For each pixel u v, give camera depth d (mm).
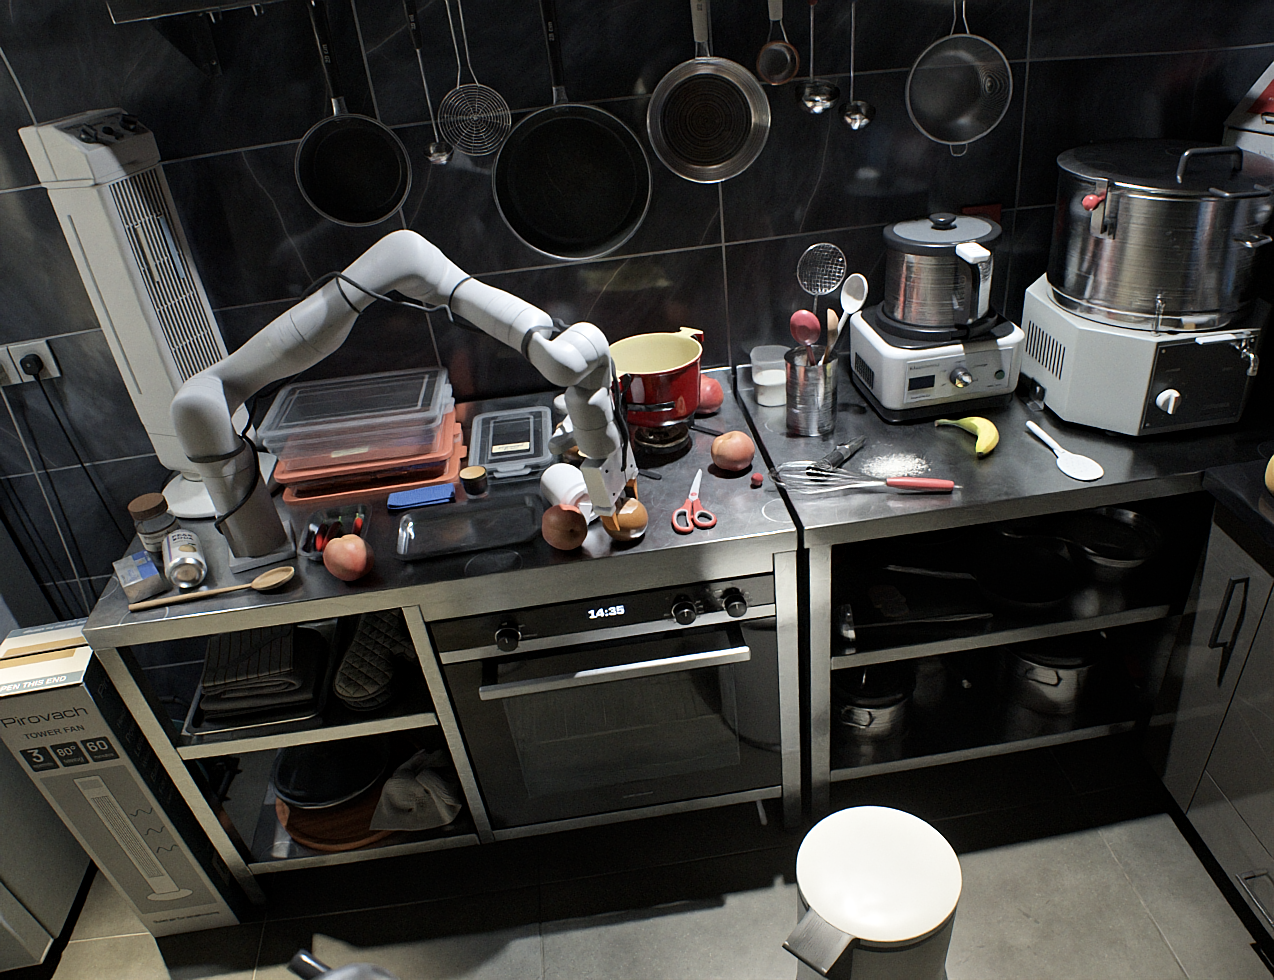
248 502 1568
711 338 1994
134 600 1560
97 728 1601
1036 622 1809
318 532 1672
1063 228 1680
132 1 1280
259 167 1685
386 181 1660
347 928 1949
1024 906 1856
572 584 1592
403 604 1560
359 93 1638
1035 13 1697
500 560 1577
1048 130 1830
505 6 1590
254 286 1808
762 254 1903
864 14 1668
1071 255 1672
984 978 1735
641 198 1708
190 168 1668
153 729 1651
